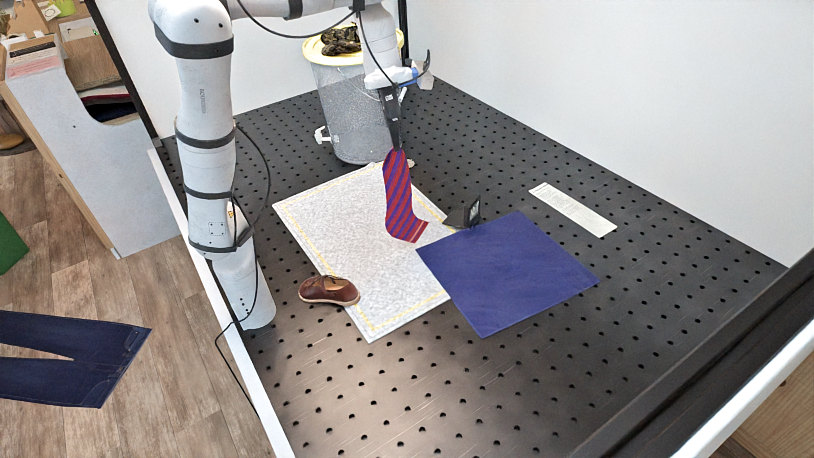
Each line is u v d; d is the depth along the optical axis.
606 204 1.356
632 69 1.271
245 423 1.864
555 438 0.859
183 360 2.108
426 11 1.960
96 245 2.757
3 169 3.502
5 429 1.902
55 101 2.073
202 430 1.852
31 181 3.346
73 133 2.181
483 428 0.882
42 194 3.208
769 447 1.513
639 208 1.333
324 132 1.786
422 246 1.262
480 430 0.880
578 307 1.082
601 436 0.231
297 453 0.868
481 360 0.993
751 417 1.526
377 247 1.272
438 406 0.921
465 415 0.904
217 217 0.845
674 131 1.241
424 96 1.958
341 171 1.571
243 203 1.469
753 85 1.035
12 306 2.425
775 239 1.131
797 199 1.053
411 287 1.156
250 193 1.508
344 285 1.148
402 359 1.014
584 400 0.911
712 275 1.129
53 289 2.501
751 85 1.038
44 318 2.341
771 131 1.042
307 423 0.911
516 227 1.303
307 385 0.974
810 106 0.960
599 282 1.135
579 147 1.551
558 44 1.449
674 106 1.213
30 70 2.006
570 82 1.471
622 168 1.436
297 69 1.979
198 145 0.731
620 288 1.117
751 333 0.277
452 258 1.220
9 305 2.431
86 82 2.212
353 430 0.895
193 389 1.993
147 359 2.124
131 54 1.612
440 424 0.893
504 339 1.029
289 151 1.690
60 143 2.173
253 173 1.596
